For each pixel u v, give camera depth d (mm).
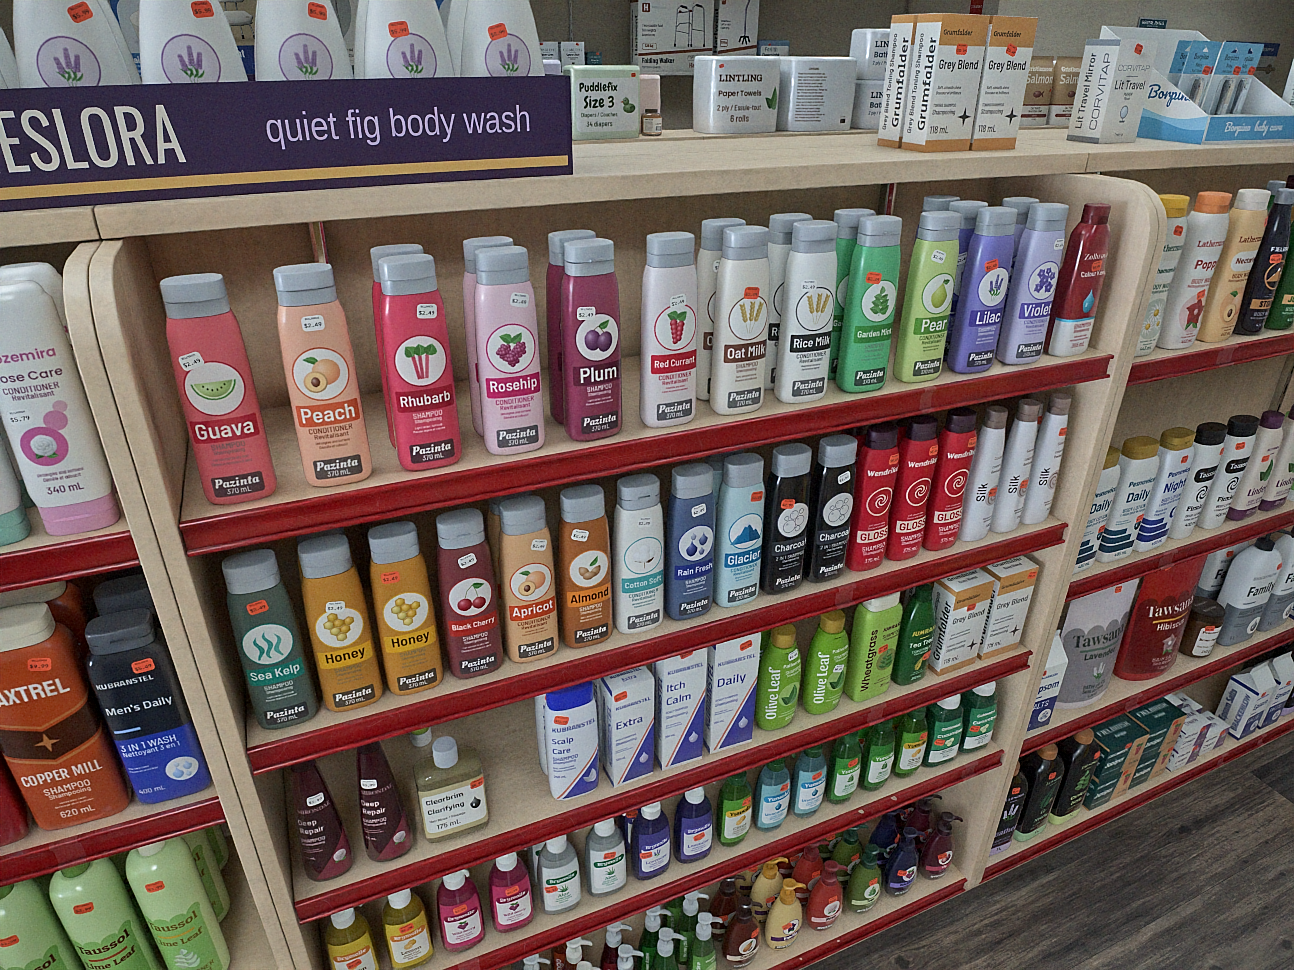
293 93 776
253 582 831
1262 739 2092
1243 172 1563
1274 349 1363
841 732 1309
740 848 1359
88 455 716
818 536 1133
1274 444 1524
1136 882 1843
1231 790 2074
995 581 1355
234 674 923
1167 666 1718
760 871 1637
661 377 920
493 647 984
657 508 999
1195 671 1744
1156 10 6143
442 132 844
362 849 1078
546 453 892
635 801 1182
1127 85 1281
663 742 1176
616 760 1151
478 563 926
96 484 728
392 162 837
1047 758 1712
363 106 805
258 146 783
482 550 923
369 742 941
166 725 850
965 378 1102
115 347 669
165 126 746
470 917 1168
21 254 849
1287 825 1975
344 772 1194
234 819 907
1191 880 1845
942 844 1662
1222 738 2032
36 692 781
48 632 775
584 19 5447
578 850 1355
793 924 1542
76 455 709
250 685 881
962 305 1081
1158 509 1447
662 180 944
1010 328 1129
